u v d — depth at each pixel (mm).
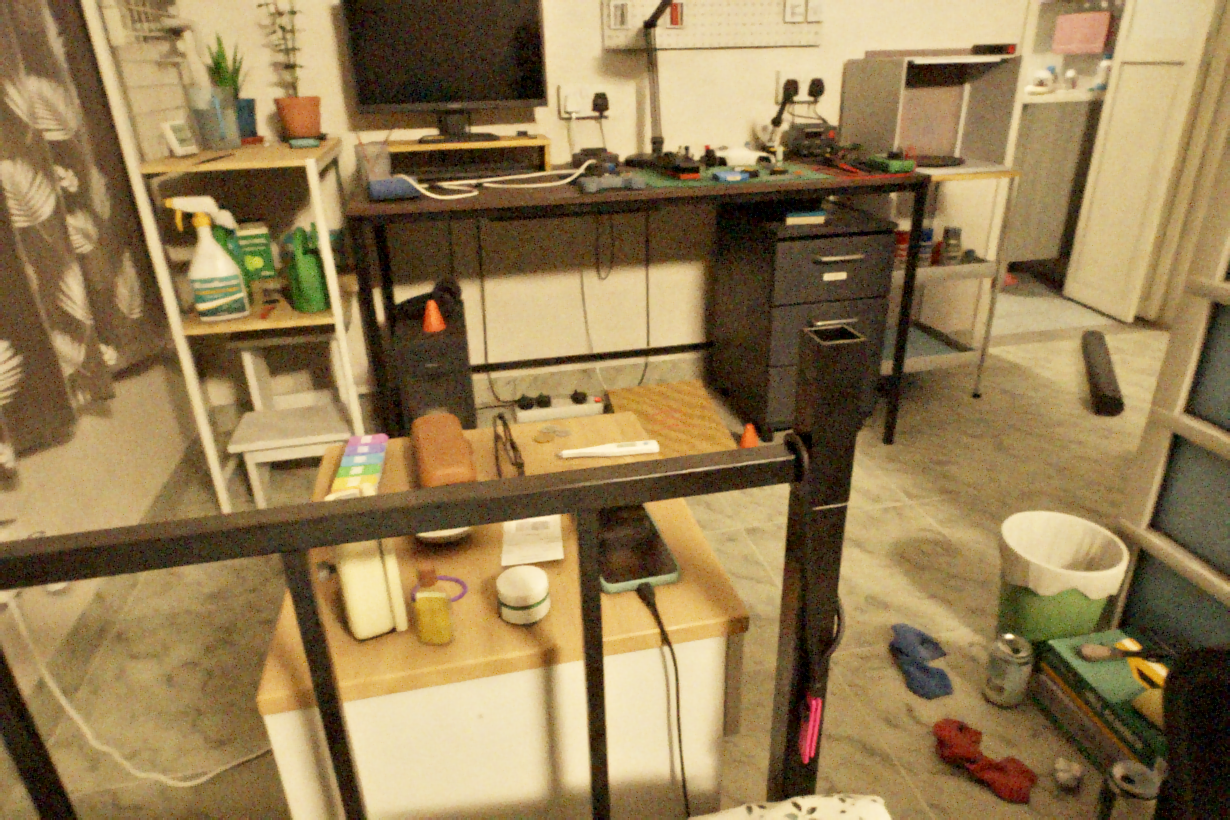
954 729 1217
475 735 657
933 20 2367
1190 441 1226
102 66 1461
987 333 2397
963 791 1167
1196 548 1244
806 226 1999
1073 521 1402
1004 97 2197
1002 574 1387
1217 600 1214
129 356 1629
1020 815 1128
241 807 1170
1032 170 3316
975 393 2483
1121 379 2598
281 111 1941
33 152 1288
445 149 2008
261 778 1217
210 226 1839
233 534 454
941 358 2395
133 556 446
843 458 523
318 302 1778
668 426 2255
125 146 1521
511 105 2077
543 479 498
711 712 708
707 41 2227
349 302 1886
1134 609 1376
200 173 2098
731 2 2199
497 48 2014
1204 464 1210
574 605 679
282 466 2166
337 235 2069
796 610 573
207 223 1667
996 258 3491
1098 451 2139
